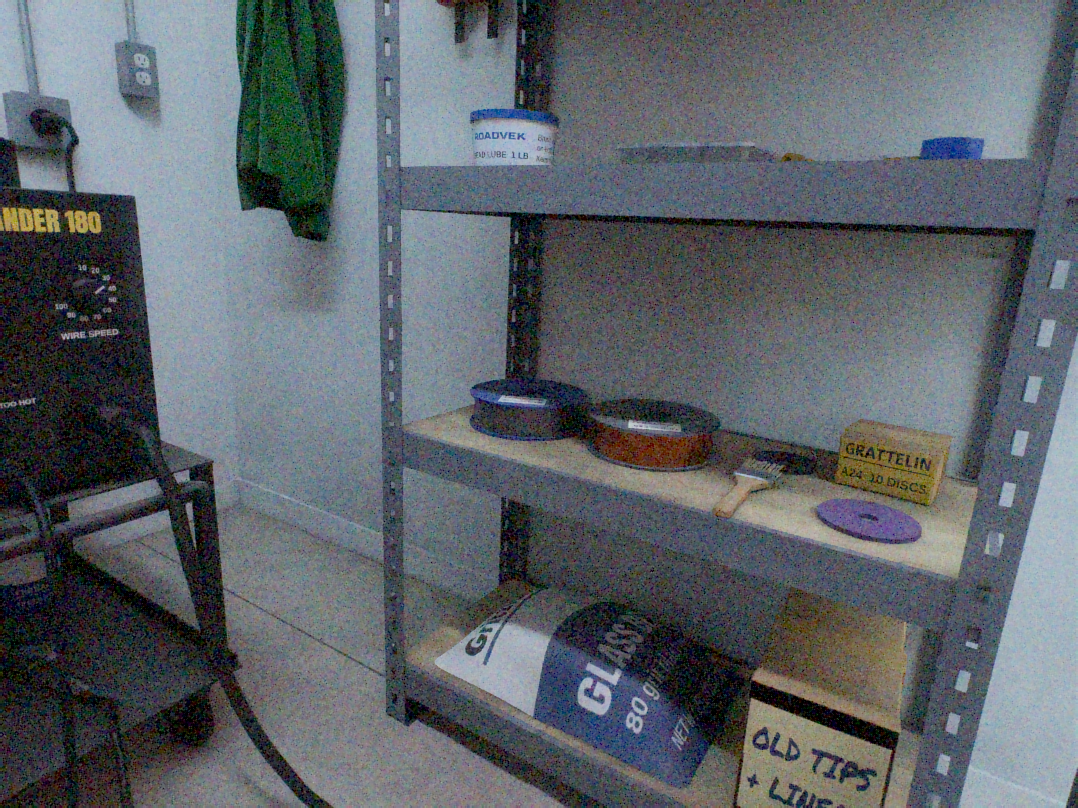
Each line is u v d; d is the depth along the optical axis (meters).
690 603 1.263
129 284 0.847
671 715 0.990
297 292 1.728
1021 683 0.984
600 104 1.175
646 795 0.915
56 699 0.982
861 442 0.882
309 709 1.207
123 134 1.613
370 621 1.483
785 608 0.986
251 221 1.777
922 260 0.952
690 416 1.010
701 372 1.165
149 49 1.582
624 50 1.133
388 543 1.112
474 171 0.878
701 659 1.110
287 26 1.384
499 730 1.052
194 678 1.041
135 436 0.799
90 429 0.838
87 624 1.163
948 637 0.665
